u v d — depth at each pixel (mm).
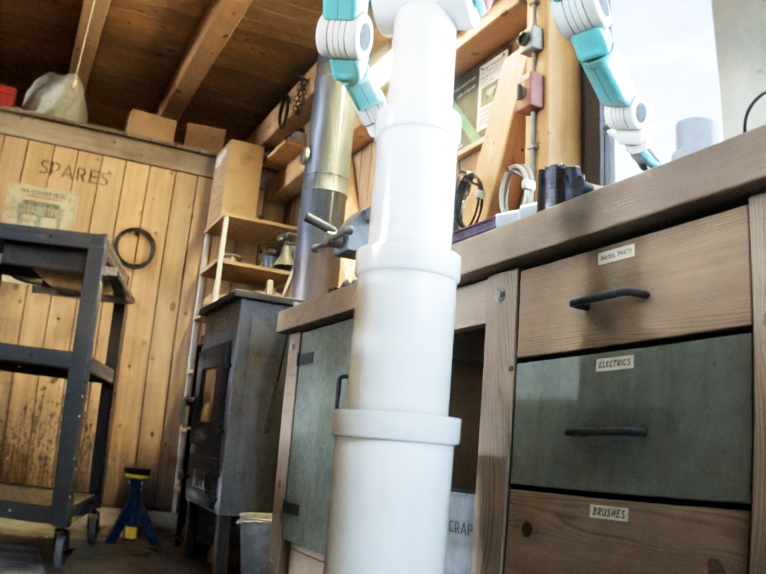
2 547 2400
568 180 1220
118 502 4187
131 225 4509
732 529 803
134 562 2482
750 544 780
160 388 4418
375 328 930
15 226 2297
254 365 2510
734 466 820
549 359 1279
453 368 1857
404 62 1033
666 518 895
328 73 3079
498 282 1325
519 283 1278
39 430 4067
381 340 922
